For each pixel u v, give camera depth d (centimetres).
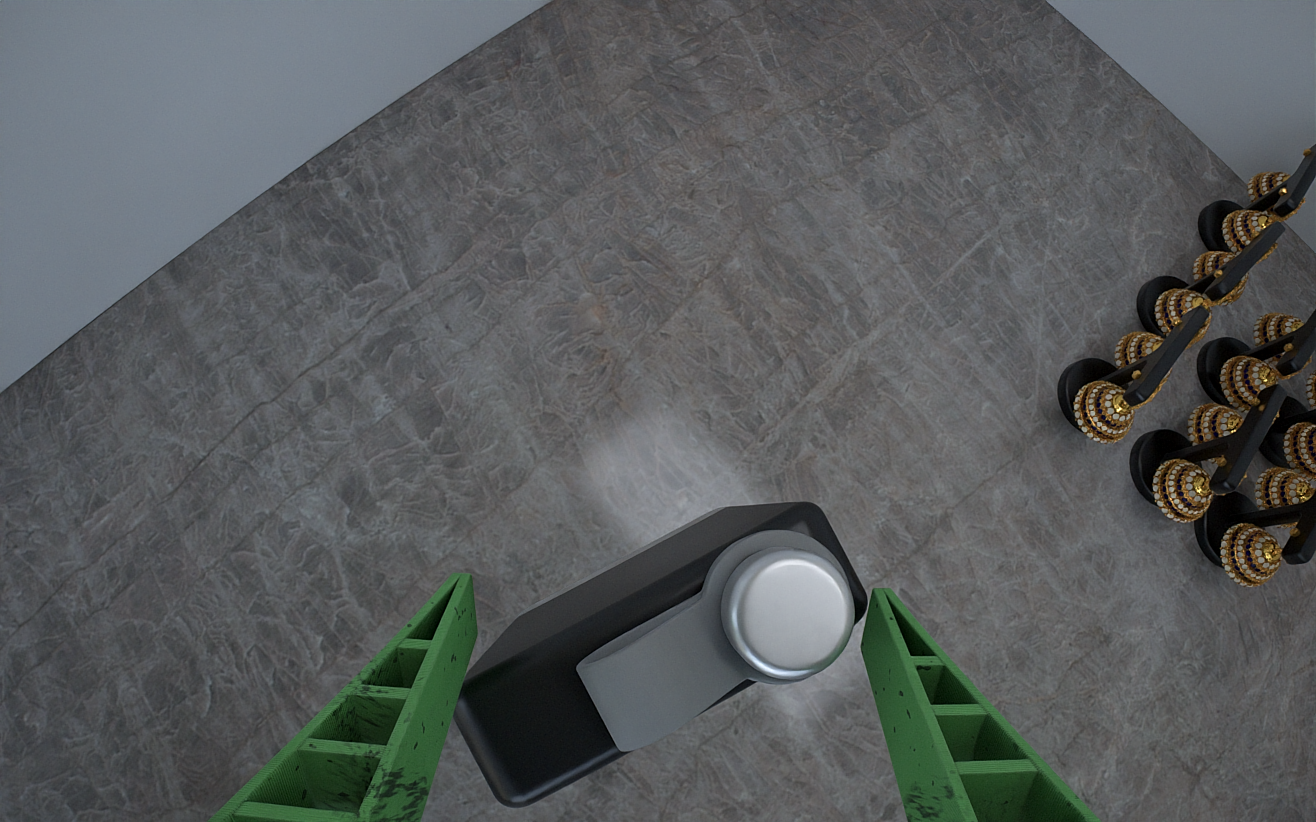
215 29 33.8
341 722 11.6
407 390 42.1
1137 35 51.3
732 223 46.9
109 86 31.8
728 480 42.2
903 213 48.2
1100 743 39.6
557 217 46.0
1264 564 38.5
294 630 37.8
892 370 45.0
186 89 35.1
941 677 13.3
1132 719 40.2
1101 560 42.7
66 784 34.4
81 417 39.8
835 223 47.5
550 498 41.1
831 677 39.6
